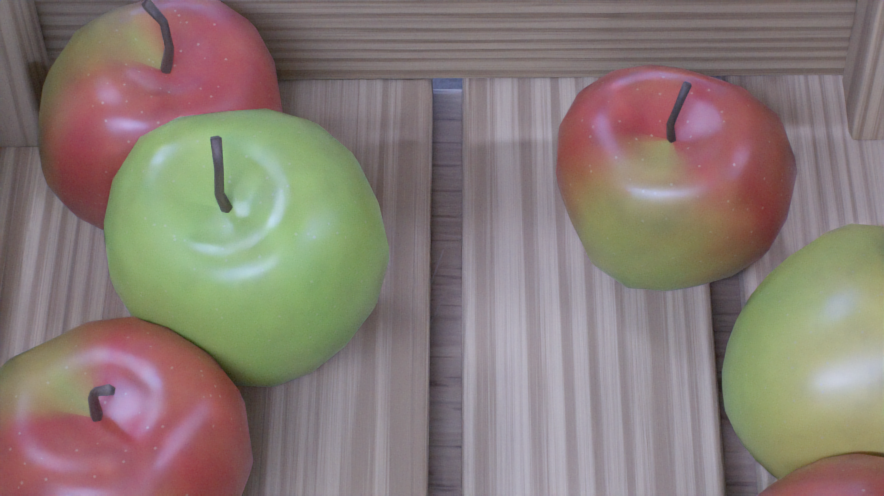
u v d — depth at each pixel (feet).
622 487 1.707
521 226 1.858
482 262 1.837
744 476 1.752
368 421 1.748
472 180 1.888
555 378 1.768
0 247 1.858
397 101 1.942
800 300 1.586
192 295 1.583
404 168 1.898
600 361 1.776
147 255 1.592
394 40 1.910
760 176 1.702
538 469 1.718
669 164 1.697
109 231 1.628
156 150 1.613
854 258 1.589
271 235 1.571
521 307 1.809
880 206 1.861
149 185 1.600
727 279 1.865
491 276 1.828
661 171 1.694
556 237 1.850
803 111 1.924
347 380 1.771
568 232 1.853
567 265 1.833
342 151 1.641
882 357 1.550
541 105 1.936
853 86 1.877
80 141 1.716
